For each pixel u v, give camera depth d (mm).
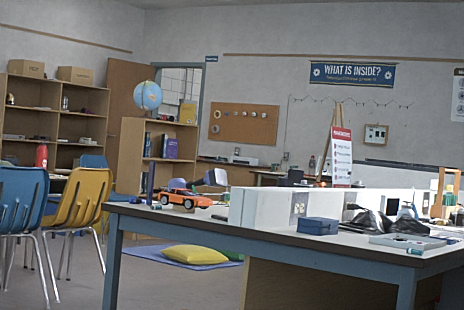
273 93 9190
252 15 9390
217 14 9756
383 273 1930
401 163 4847
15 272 4895
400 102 8068
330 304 2781
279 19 9123
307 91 8870
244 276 2265
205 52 9888
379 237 2145
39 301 4133
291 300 2513
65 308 4032
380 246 2006
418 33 7902
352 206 2668
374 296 3154
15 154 9029
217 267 5819
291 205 2341
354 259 1988
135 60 10574
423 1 7818
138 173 6966
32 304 4044
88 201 4334
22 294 4263
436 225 2901
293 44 8994
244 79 9477
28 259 5437
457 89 7607
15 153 9027
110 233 2584
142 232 2497
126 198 6626
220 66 9726
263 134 9254
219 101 9737
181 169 7739
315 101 8798
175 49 10229
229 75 9631
